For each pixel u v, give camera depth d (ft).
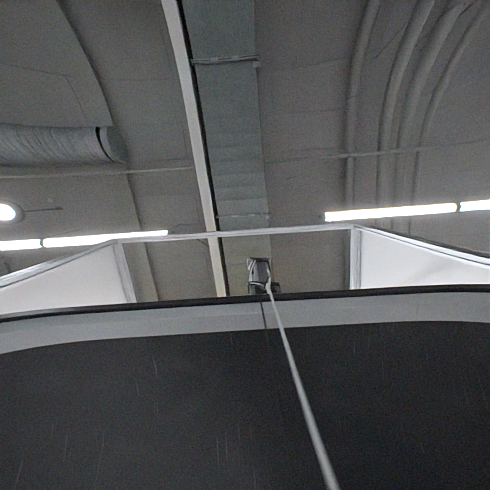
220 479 2.243
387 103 10.183
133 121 11.967
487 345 1.915
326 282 14.580
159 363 1.965
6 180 12.764
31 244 10.019
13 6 11.214
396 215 9.961
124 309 1.821
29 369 1.947
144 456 2.182
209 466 2.221
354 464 2.208
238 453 2.203
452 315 1.673
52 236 13.607
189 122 8.128
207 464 2.217
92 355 1.935
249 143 8.542
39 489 2.173
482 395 2.022
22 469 2.132
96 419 2.088
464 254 2.592
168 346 1.920
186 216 13.340
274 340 1.912
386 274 4.268
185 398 2.067
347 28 11.205
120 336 1.704
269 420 2.134
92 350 1.922
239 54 7.837
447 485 2.196
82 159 10.219
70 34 10.915
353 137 11.674
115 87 11.591
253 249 9.680
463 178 12.904
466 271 2.767
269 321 1.680
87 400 2.043
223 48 7.803
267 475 2.241
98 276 4.496
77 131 9.749
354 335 1.904
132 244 13.365
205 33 7.736
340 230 13.654
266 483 2.253
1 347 1.703
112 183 12.809
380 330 1.893
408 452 2.165
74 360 1.943
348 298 1.784
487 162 12.734
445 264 3.003
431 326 1.882
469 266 2.727
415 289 1.802
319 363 1.979
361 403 2.084
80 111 11.860
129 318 1.703
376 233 4.172
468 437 2.108
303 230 4.987
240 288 10.178
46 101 11.798
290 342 1.919
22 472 2.137
